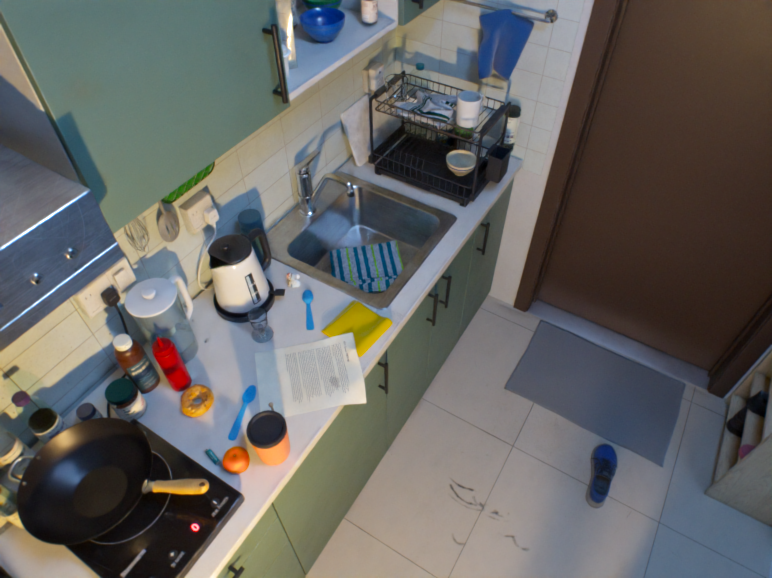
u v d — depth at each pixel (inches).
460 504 81.11
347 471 69.21
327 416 54.19
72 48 28.55
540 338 101.52
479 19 69.53
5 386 47.14
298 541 63.04
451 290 78.92
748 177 71.39
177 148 37.62
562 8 66.38
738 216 75.52
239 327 61.61
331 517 71.26
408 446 87.32
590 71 69.23
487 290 103.11
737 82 64.89
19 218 26.92
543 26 69.04
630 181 80.97
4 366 46.31
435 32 77.64
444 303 74.91
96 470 48.33
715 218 77.54
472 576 74.44
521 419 90.57
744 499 77.76
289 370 57.74
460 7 73.24
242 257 57.07
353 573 74.67
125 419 52.89
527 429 89.35
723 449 83.33
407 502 81.30
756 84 63.93
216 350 59.48
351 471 70.83
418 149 78.38
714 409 91.75
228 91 39.65
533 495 82.02
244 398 55.25
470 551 76.64
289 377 57.16
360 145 80.91
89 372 55.12
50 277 28.44
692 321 91.38
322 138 75.41
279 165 69.34
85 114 30.71
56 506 45.37
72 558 45.05
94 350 54.57
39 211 27.28
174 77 35.03
